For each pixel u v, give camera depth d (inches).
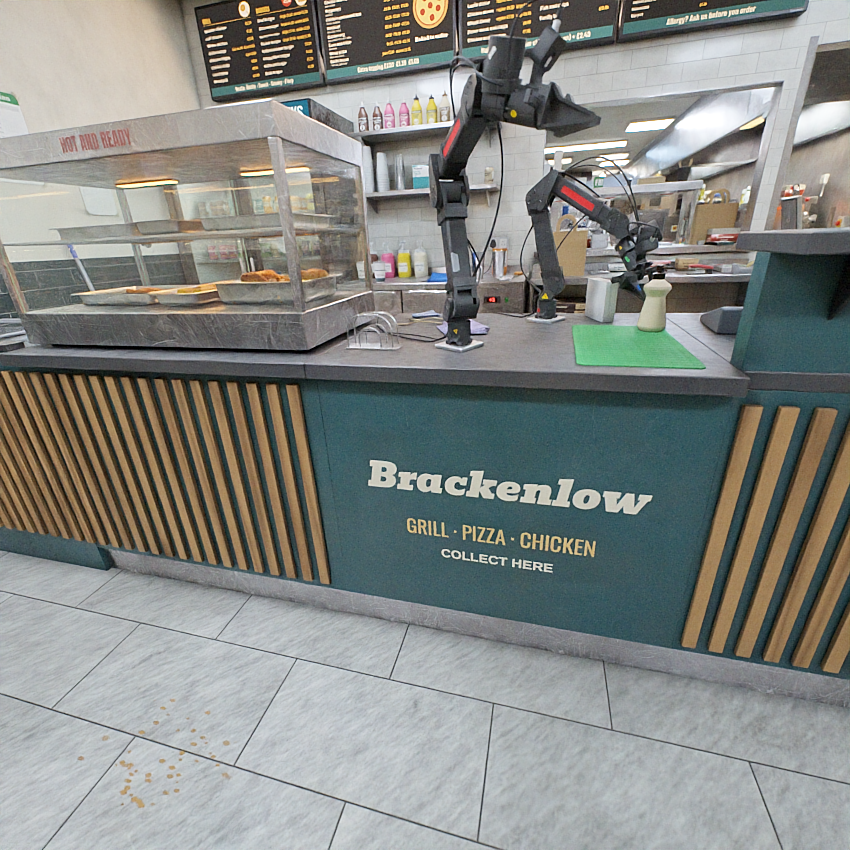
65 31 97.19
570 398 37.99
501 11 105.61
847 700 43.41
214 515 55.11
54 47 95.27
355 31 114.93
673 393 33.78
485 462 42.65
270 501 52.35
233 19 121.25
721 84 102.68
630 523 41.16
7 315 89.96
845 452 33.52
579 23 102.77
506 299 109.56
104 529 63.29
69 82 98.64
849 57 129.70
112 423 53.40
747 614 41.42
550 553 44.83
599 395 37.24
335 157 47.37
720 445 36.26
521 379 36.46
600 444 38.91
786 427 33.91
